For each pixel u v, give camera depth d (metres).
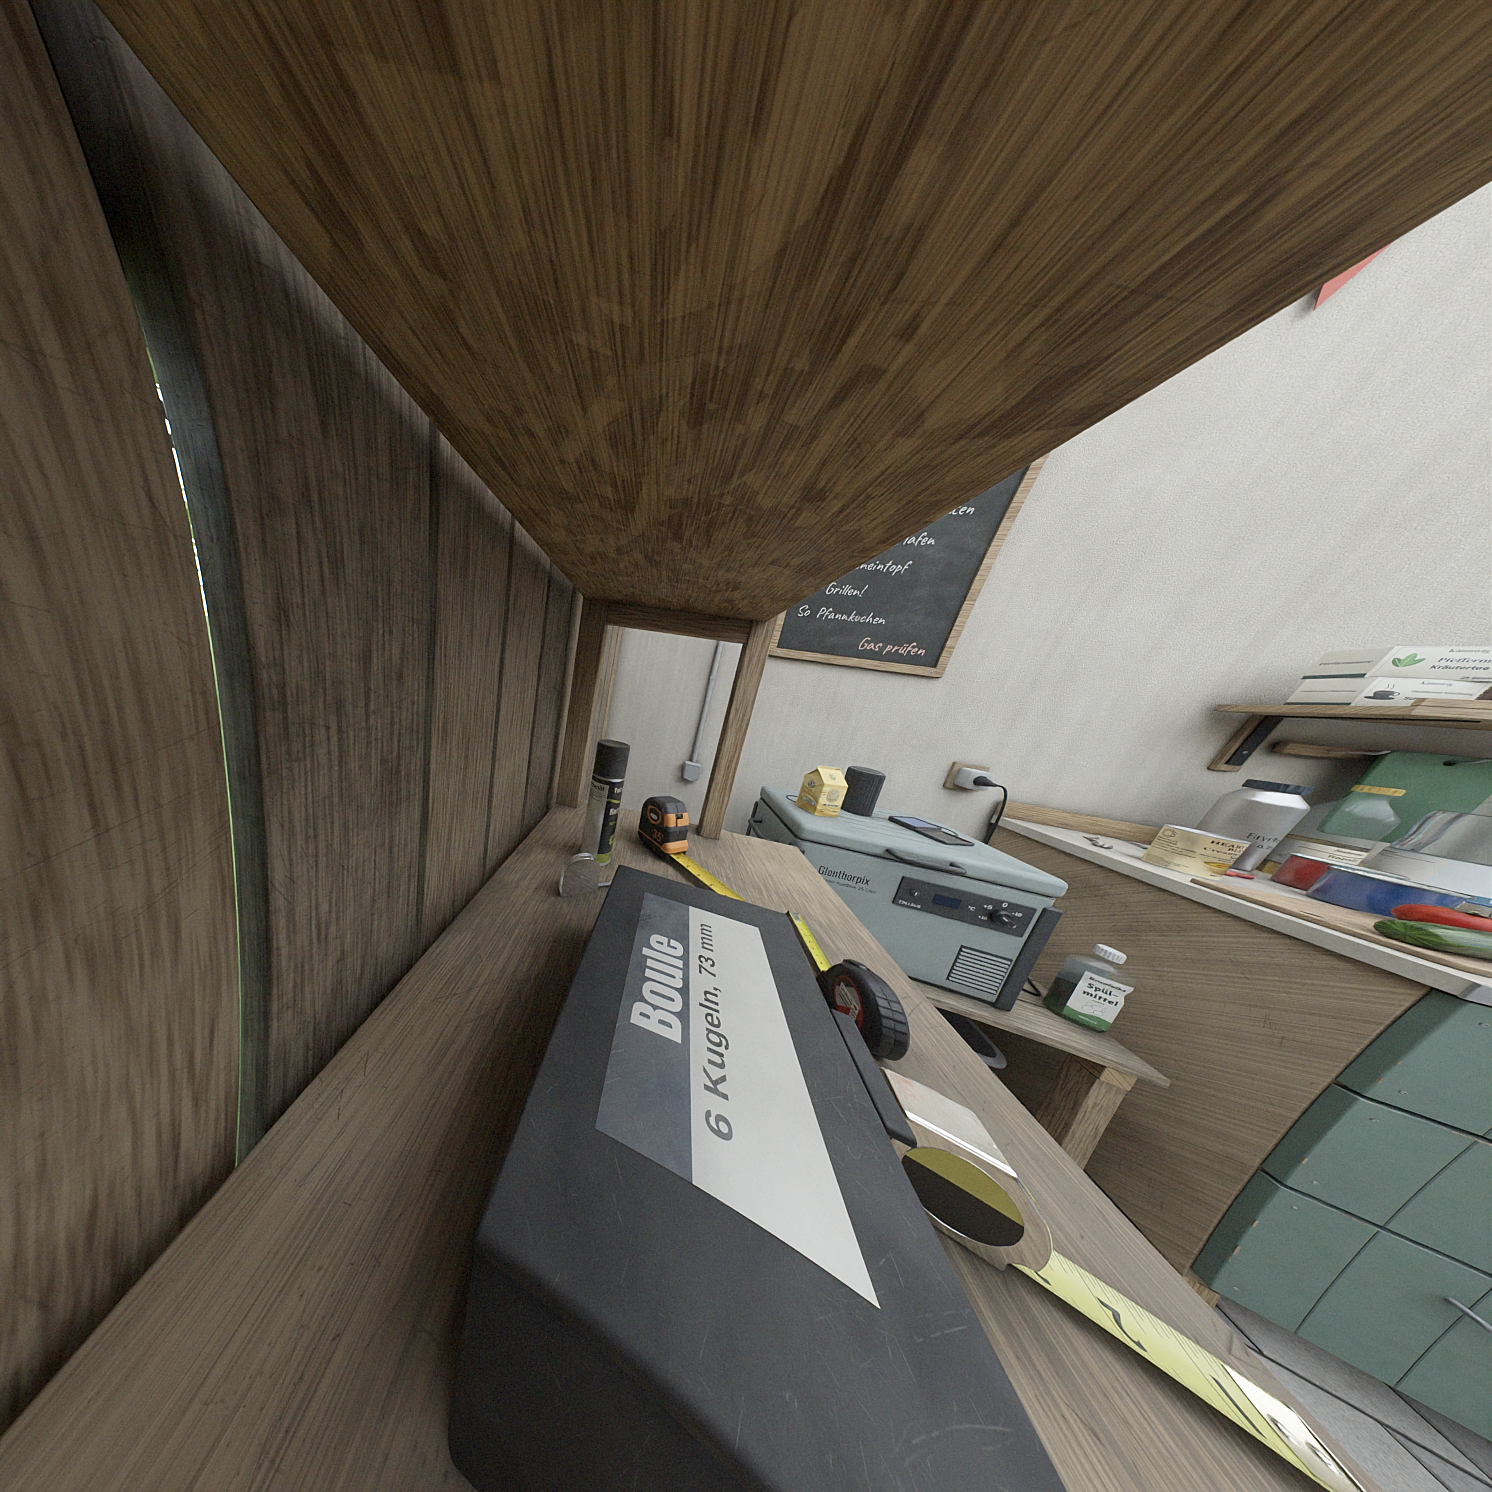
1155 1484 0.177
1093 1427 0.182
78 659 0.121
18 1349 0.162
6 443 0.109
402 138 0.107
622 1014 0.200
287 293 0.159
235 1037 0.195
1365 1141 0.741
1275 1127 0.780
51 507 0.114
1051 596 1.112
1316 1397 0.835
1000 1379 0.125
